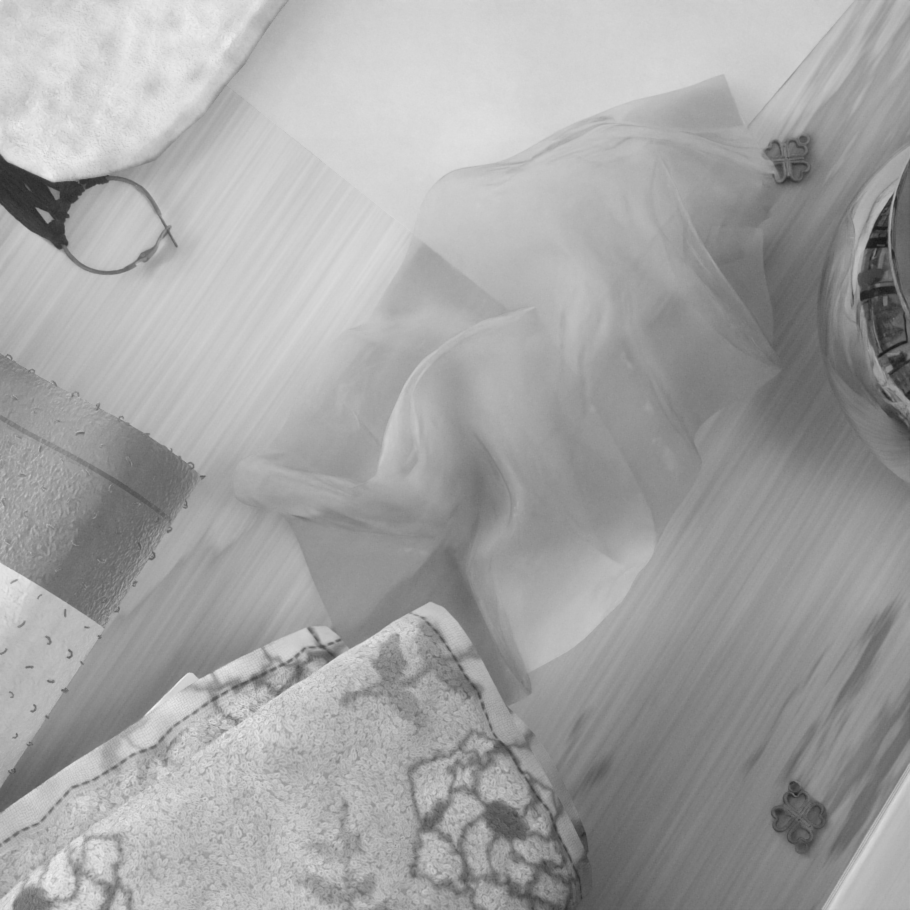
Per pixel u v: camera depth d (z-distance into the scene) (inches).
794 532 26.87
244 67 28.22
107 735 26.59
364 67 28.18
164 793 23.88
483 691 25.00
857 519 26.88
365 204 27.83
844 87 27.97
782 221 27.65
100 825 23.96
